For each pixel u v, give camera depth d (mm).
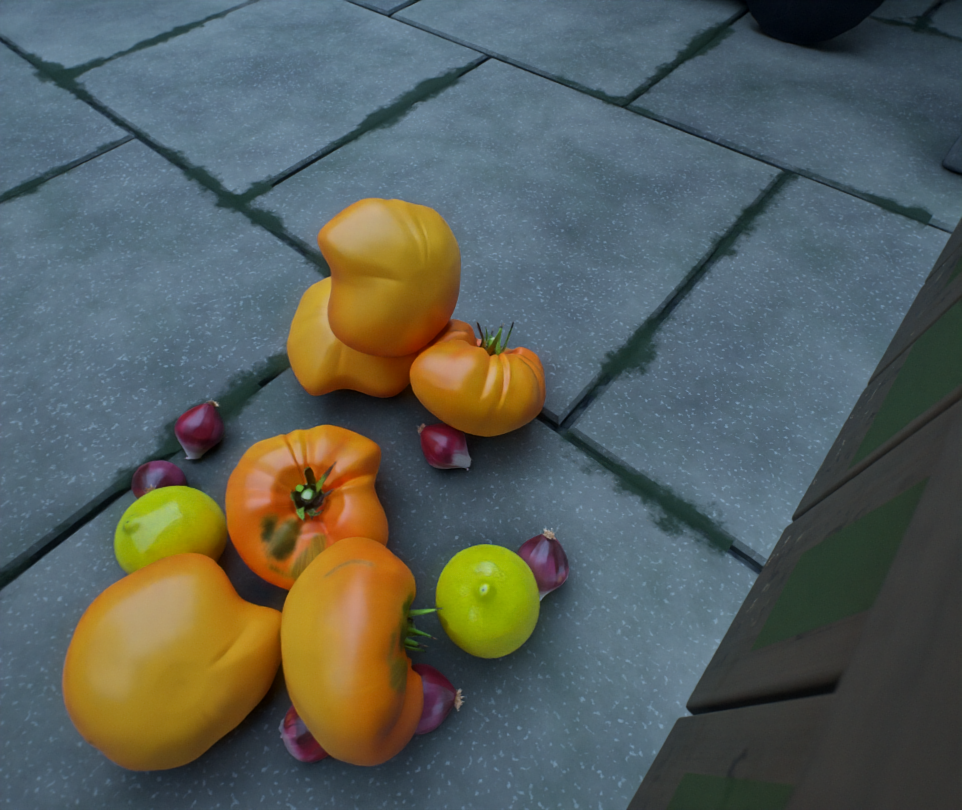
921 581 96
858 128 643
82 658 259
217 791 297
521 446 413
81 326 498
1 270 545
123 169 639
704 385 441
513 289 509
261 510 310
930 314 335
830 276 506
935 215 551
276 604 352
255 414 437
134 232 573
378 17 856
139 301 514
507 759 302
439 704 293
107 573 367
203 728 269
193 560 299
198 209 592
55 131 692
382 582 261
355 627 240
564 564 334
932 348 280
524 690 320
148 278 532
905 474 203
